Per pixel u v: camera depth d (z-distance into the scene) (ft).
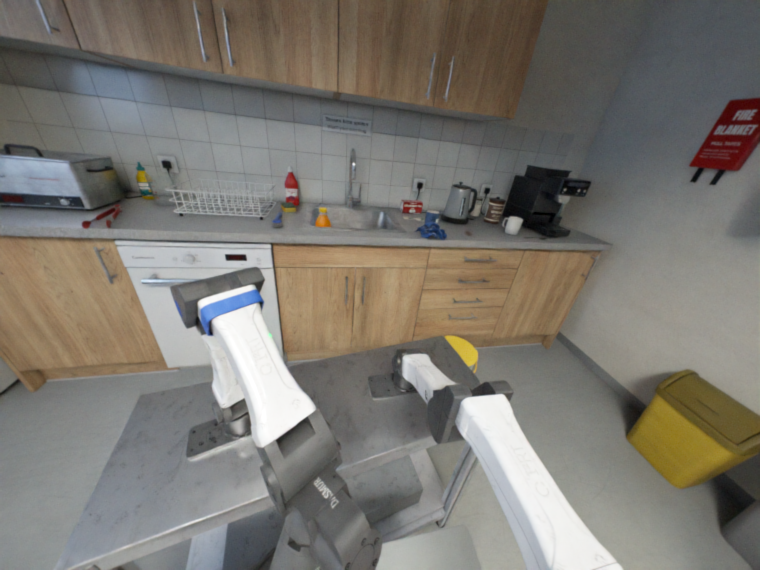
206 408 2.048
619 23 5.178
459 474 2.877
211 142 4.773
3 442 3.776
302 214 4.848
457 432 1.251
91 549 1.355
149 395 2.095
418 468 3.559
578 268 5.580
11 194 3.528
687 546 3.559
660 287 5.014
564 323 7.019
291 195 5.213
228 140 4.807
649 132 5.181
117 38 3.238
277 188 5.359
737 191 4.094
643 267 5.276
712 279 4.352
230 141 4.821
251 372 0.977
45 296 3.748
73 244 3.501
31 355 4.128
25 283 3.617
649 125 5.181
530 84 5.383
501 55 4.112
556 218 5.784
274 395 0.977
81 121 4.308
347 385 2.366
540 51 5.135
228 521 1.605
